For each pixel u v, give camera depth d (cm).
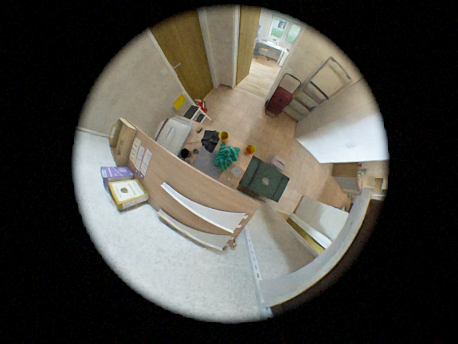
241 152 73.7
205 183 22.2
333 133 60.3
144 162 22.3
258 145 148.5
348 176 82.0
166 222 20.8
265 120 150.4
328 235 41.0
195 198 22.1
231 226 20.6
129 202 12.5
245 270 13.9
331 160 101.1
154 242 11.0
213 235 20.9
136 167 22.3
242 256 20.5
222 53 66.4
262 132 149.4
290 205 143.5
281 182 106.2
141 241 8.2
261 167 107.1
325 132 72.1
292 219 128.4
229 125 150.1
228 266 14.6
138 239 8.0
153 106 60.3
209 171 73.1
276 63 162.6
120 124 21.1
